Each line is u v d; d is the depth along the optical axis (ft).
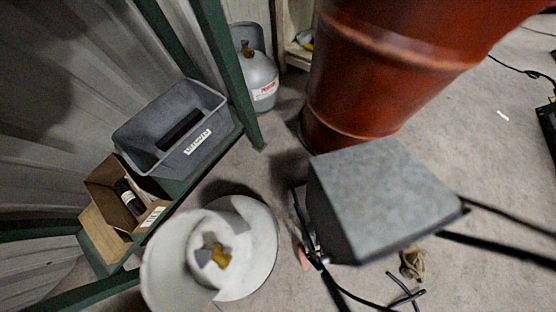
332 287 0.730
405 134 2.788
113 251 1.316
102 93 1.319
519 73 3.936
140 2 1.026
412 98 1.013
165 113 1.798
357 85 1.066
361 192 0.755
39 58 0.897
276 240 1.296
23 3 0.792
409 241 0.569
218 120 1.671
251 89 2.144
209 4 0.755
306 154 2.620
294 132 2.821
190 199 2.305
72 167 1.379
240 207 1.286
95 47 1.129
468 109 3.120
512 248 0.521
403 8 0.583
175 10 1.474
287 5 2.474
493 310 1.564
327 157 0.938
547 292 1.630
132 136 1.595
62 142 1.246
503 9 0.468
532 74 3.909
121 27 1.173
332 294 0.689
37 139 1.077
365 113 1.282
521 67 4.104
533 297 1.608
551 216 2.039
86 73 1.138
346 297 1.745
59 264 1.698
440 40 0.619
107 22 1.072
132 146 1.586
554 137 2.651
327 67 1.168
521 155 2.570
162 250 0.865
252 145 2.689
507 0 0.446
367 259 0.550
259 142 2.452
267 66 2.116
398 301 1.651
